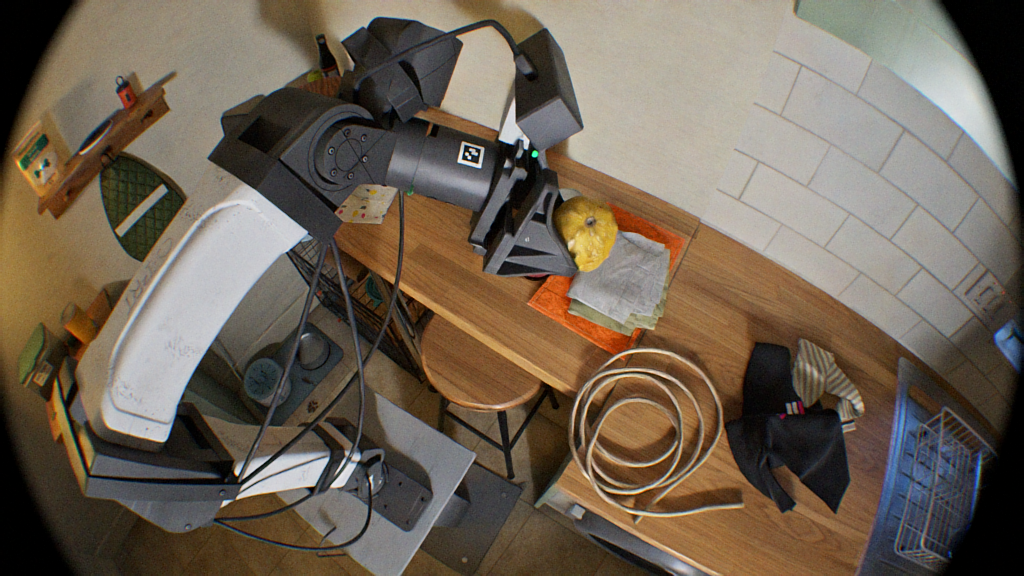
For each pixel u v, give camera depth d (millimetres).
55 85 419
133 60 612
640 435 540
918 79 164
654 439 535
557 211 349
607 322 638
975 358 435
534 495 1293
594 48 650
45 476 621
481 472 1330
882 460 466
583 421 548
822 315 640
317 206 208
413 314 1665
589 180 843
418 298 705
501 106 893
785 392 546
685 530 458
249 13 840
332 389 1519
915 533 367
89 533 823
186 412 235
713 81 563
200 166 978
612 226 327
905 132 373
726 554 431
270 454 284
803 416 504
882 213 487
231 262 185
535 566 1151
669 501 483
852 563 377
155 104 736
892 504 417
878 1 149
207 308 182
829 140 485
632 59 624
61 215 599
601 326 638
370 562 463
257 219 185
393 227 774
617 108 721
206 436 227
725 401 561
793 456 488
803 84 456
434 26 811
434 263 721
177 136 860
